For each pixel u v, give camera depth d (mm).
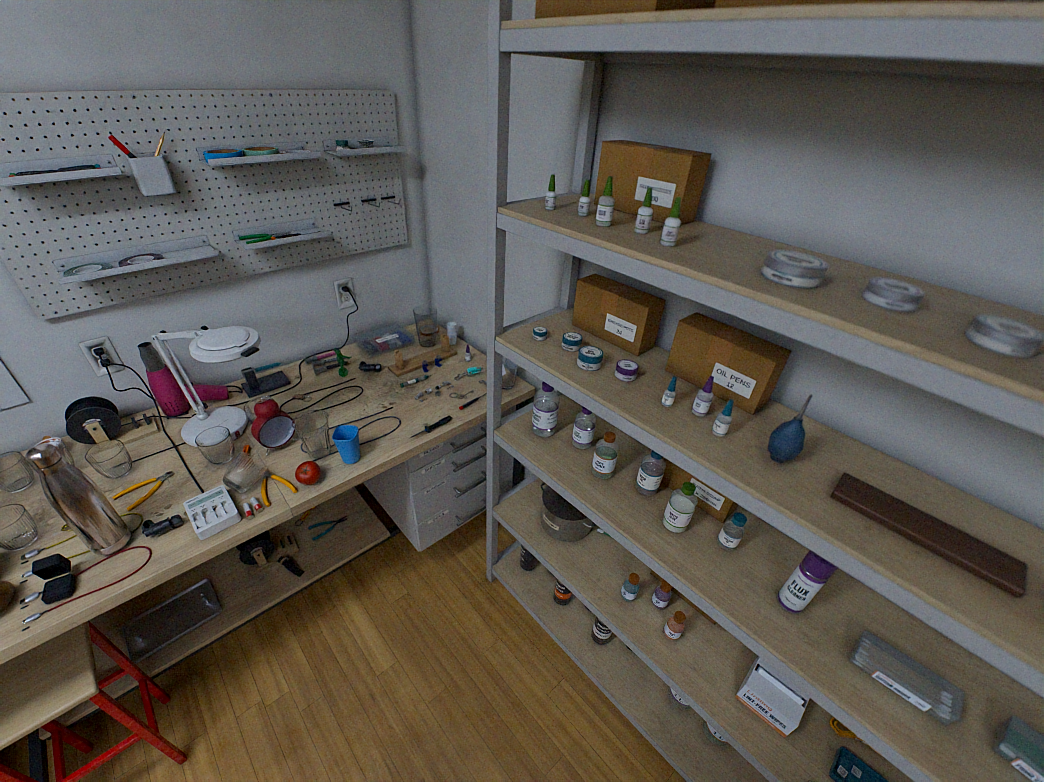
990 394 474
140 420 1347
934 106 630
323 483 1192
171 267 1269
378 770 1316
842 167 740
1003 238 627
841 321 561
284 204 1392
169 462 1227
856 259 774
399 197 1636
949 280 691
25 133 960
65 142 1010
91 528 923
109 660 1375
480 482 1630
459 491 1592
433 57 1389
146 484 1155
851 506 720
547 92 1125
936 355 500
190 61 1107
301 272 1549
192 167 1195
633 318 1064
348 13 1283
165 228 1218
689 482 1013
